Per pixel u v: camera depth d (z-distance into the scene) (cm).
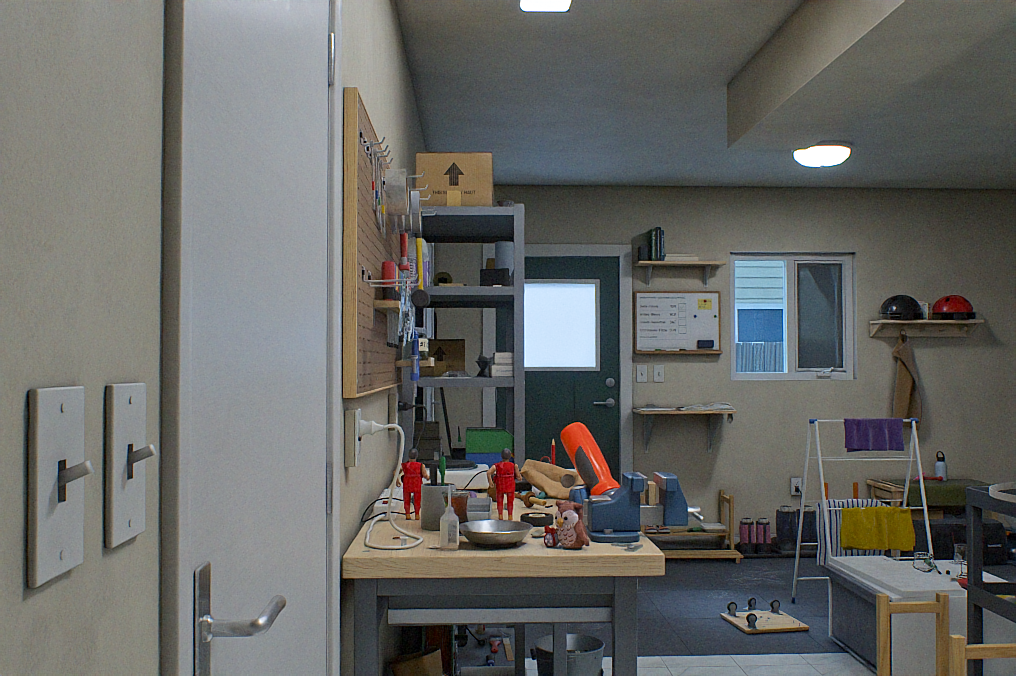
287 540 136.3
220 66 99.6
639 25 352.6
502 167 609.7
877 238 678.4
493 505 247.7
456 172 342.4
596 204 671.7
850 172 624.6
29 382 55.9
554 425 666.7
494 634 399.6
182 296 81.3
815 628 463.0
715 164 600.3
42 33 57.5
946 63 395.6
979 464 676.9
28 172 55.8
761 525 635.2
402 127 362.6
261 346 119.6
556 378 667.6
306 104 152.1
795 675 393.2
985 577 408.6
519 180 653.2
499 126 503.9
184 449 81.8
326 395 173.9
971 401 677.9
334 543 174.3
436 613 192.3
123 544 71.2
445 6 333.6
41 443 56.2
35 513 55.5
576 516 188.4
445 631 301.3
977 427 677.5
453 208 339.4
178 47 81.2
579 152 566.4
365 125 211.1
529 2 313.6
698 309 670.9
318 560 164.0
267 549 122.9
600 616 193.5
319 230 165.5
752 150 560.5
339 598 178.3
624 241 671.7
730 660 413.8
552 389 667.3
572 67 403.1
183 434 81.6
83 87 63.7
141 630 75.0
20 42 54.6
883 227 678.8
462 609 192.5
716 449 670.2
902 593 374.9
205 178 94.2
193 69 84.9
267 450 123.1
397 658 291.6
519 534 189.2
